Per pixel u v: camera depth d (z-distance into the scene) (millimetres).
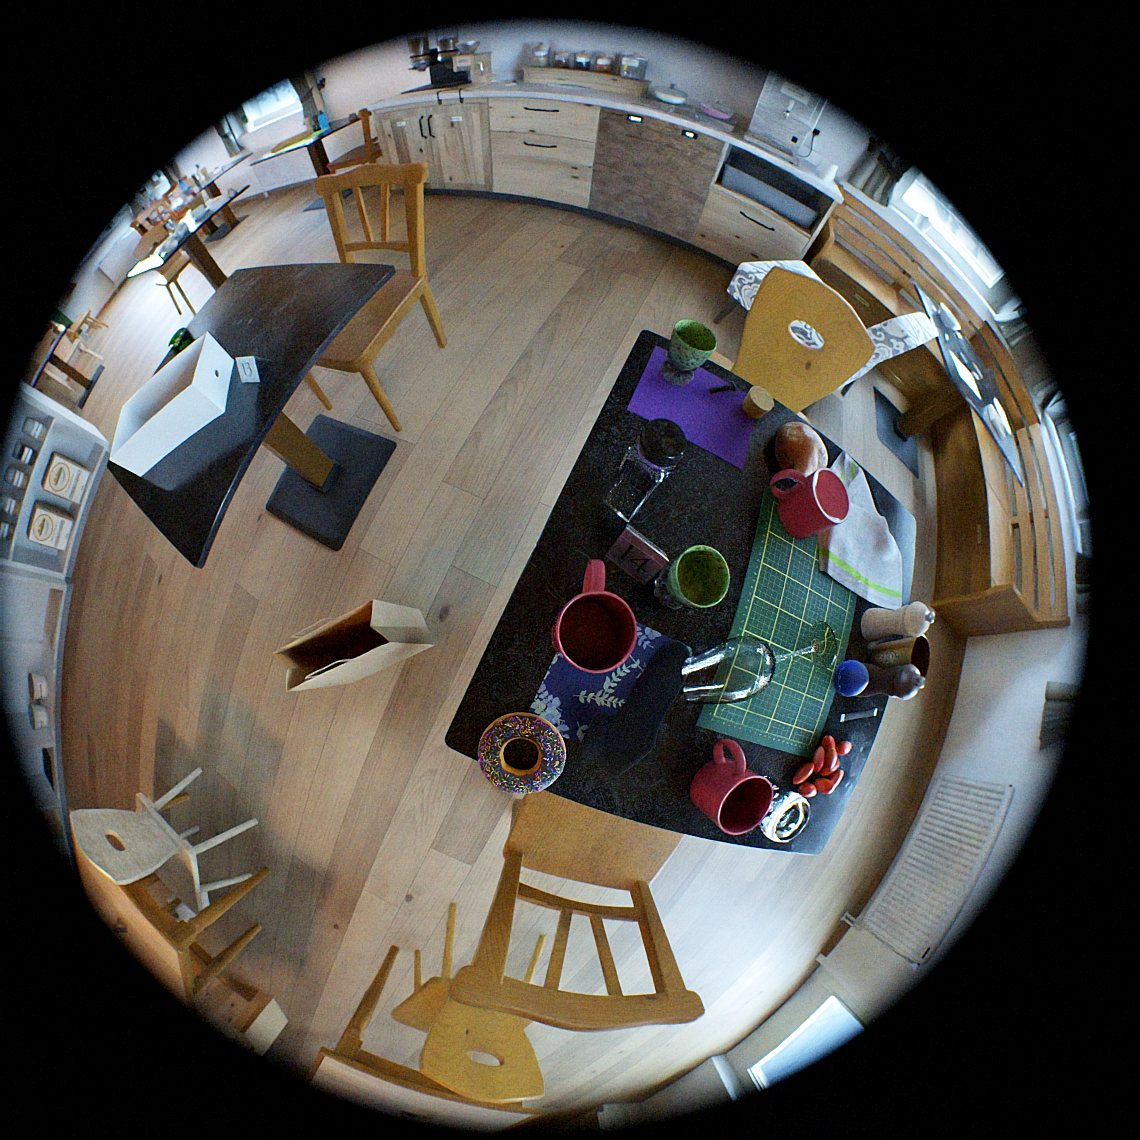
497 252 1505
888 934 632
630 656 491
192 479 519
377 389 1062
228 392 548
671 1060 815
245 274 618
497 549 1274
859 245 1020
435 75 726
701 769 466
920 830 902
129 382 1426
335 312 575
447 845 1120
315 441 1307
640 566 487
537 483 1310
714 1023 893
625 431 539
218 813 1071
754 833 453
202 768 1102
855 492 528
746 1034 835
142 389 434
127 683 1128
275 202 1774
